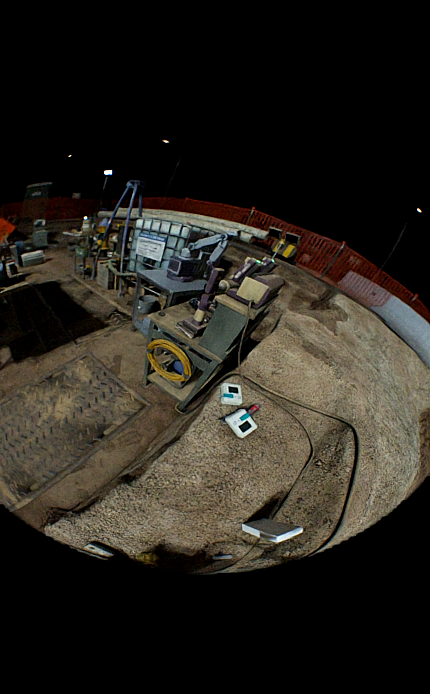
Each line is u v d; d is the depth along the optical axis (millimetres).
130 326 1910
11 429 631
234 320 557
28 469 485
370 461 274
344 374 632
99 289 2403
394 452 290
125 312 2091
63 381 1121
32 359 1138
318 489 262
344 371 655
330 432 447
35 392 942
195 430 423
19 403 810
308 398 602
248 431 429
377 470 241
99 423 985
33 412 823
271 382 646
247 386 610
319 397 597
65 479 573
